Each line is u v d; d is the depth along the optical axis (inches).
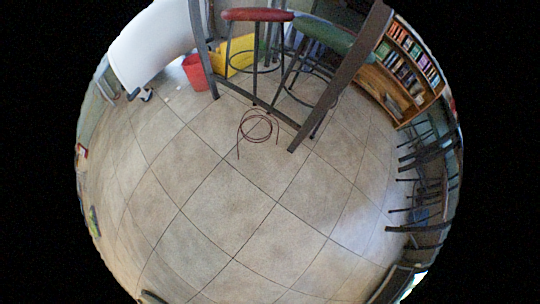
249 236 15.81
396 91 23.79
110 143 15.83
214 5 18.68
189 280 11.31
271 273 14.00
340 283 13.35
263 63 29.76
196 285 11.18
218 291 11.51
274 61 29.74
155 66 16.13
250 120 22.24
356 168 21.69
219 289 11.73
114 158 15.16
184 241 13.94
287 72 14.49
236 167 19.02
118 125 18.00
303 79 28.97
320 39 7.48
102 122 16.65
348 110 27.29
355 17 13.52
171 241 13.42
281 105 24.42
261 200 17.81
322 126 23.93
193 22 7.16
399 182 22.41
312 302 11.70
